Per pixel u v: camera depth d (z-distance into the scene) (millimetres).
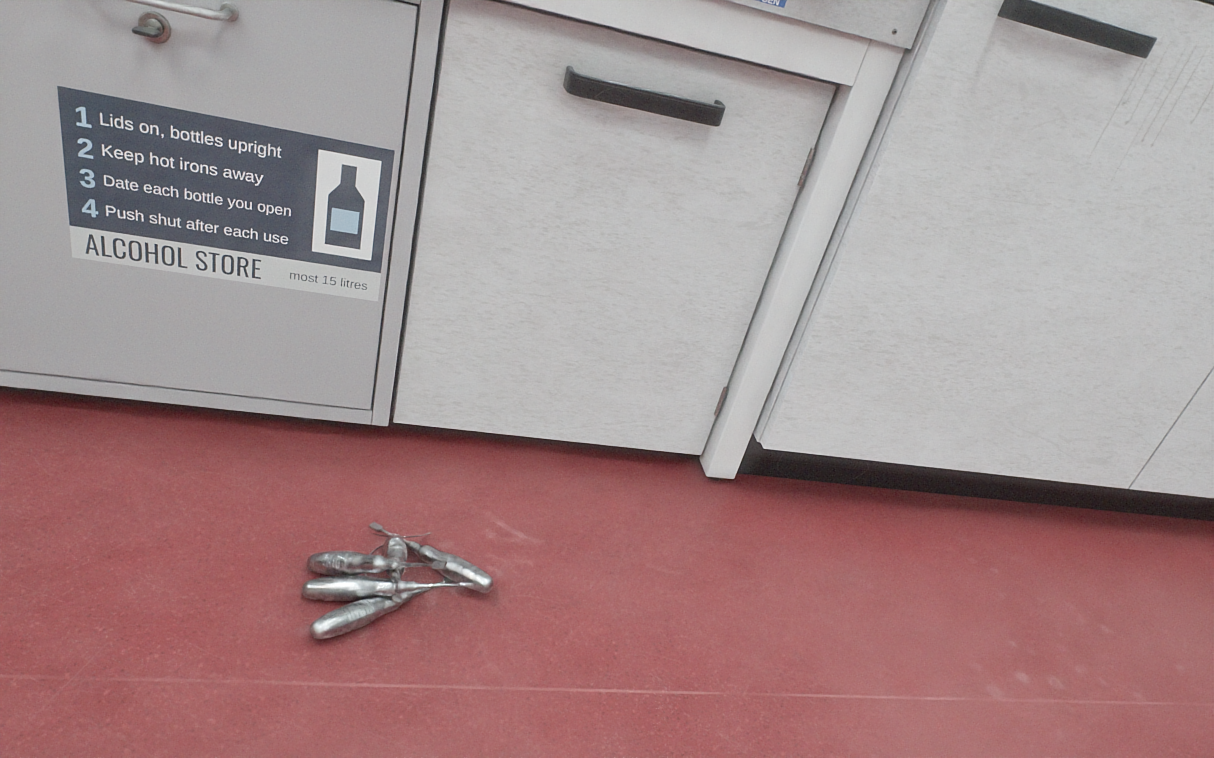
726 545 1227
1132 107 1077
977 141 1066
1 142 930
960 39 992
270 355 1123
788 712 987
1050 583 1350
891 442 1321
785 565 1221
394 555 976
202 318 1079
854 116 1059
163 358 1100
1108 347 1290
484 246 1102
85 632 848
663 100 999
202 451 1119
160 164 969
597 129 1043
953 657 1141
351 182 1017
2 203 964
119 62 907
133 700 799
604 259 1140
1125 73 1050
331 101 964
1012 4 960
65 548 930
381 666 901
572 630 1012
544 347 1199
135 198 985
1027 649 1195
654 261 1155
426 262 1100
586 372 1234
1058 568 1394
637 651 1010
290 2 903
